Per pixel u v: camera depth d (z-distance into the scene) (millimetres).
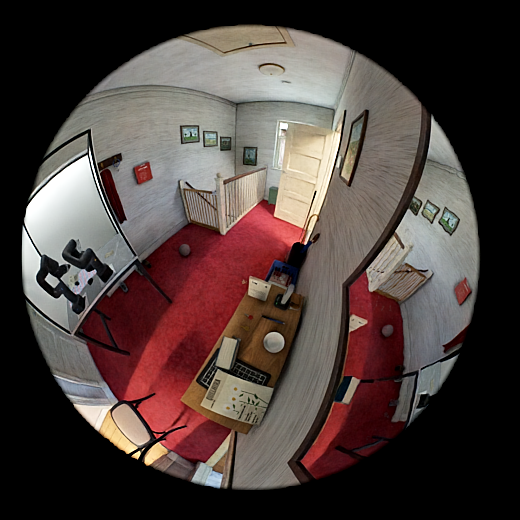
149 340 1044
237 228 2536
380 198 236
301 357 421
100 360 598
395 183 160
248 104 1856
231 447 192
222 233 2353
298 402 224
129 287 1457
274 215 2914
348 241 436
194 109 1277
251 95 1423
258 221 2755
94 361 531
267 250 2149
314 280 784
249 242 2263
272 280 1657
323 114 1462
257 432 230
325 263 673
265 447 119
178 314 1330
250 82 899
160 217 1921
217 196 1848
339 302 353
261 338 595
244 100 1705
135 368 762
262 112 1940
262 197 3585
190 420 528
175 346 1071
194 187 2368
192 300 1476
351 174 469
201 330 1241
